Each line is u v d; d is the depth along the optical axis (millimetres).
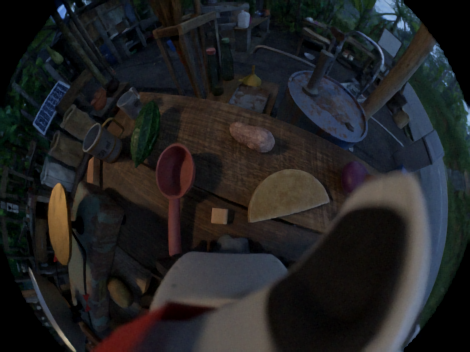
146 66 1679
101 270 139
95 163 237
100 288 125
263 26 1789
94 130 200
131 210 221
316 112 353
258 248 165
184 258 107
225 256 119
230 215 217
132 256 197
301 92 376
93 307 89
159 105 287
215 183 231
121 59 1880
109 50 1569
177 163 232
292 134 252
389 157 1080
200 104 279
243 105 536
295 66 1488
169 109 281
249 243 204
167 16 223
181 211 220
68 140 602
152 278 170
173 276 72
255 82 554
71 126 587
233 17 1217
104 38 1038
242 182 230
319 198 190
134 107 250
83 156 810
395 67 147
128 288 164
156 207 222
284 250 198
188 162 231
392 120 1265
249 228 210
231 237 207
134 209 222
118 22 1290
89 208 148
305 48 1722
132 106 243
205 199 224
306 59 1574
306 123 360
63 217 87
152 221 216
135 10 1346
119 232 209
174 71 493
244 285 65
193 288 59
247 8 1131
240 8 1070
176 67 1552
